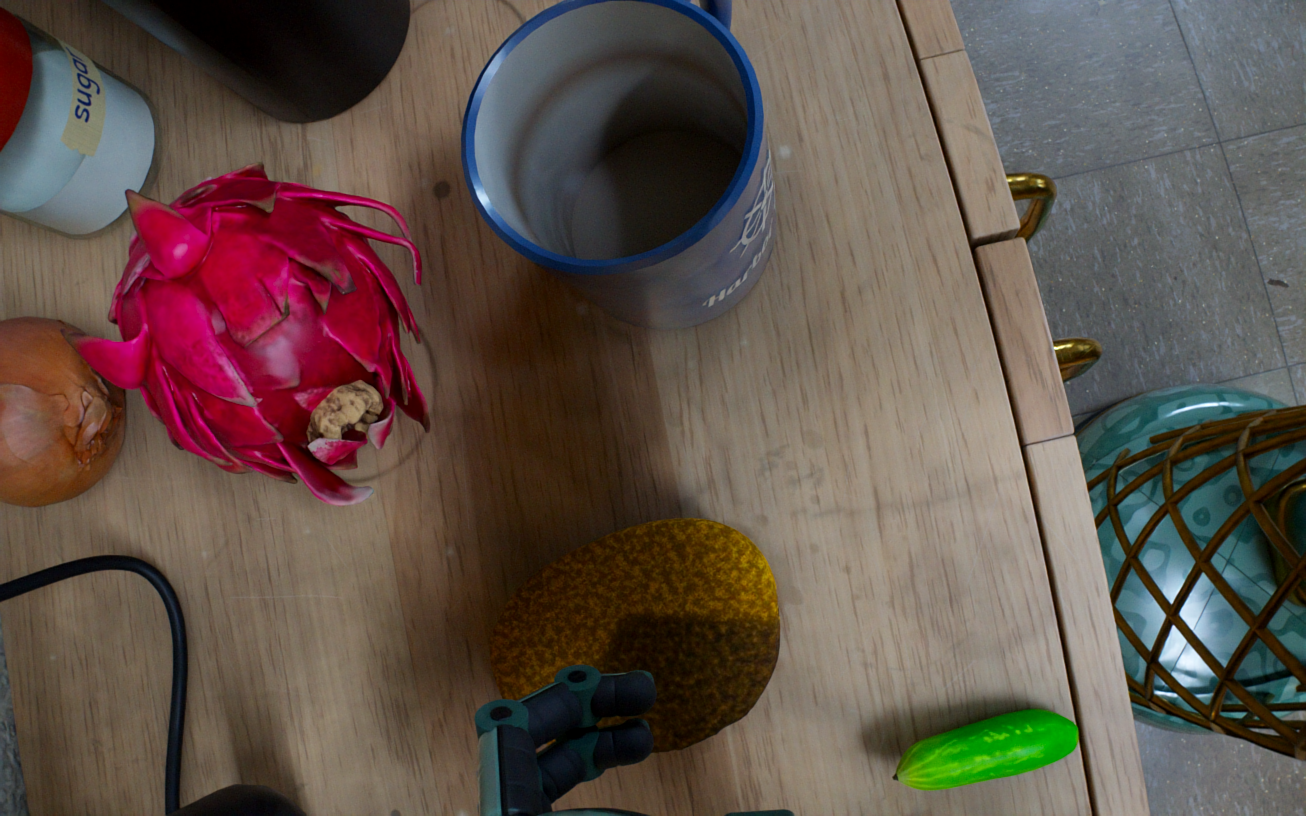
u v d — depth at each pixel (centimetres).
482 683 33.8
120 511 38.0
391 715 34.4
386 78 37.2
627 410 33.6
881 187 32.4
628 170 33.8
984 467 30.8
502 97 26.6
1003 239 32.6
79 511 38.5
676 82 29.5
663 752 32.2
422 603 34.6
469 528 34.5
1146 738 107.7
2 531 39.4
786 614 31.7
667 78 29.4
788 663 31.6
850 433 31.9
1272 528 56.1
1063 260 115.8
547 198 31.4
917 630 30.7
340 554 35.5
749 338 32.9
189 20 28.8
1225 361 110.0
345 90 36.0
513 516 34.2
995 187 31.8
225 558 36.6
